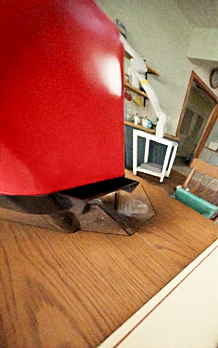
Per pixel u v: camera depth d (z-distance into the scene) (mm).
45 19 60
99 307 133
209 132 2988
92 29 75
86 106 96
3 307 113
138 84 1455
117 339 116
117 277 162
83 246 182
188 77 1793
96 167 140
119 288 152
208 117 4179
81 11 67
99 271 161
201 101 3566
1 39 54
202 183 2712
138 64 921
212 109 4025
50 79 73
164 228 270
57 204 125
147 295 156
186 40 1470
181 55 1552
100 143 126
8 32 54
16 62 60
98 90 96
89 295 138
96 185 155
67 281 142
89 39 76
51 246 168
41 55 65
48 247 166
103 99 103
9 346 98
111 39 85
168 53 1468
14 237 163
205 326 145
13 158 80
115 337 116
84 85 87
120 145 150
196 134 4511
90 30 74
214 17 1213
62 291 134
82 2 66
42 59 66
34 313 115
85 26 72
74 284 142
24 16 55
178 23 1328
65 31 67
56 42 67
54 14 61
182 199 662
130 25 1163
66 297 131
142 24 1198
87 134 110
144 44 1305
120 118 128
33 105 73
